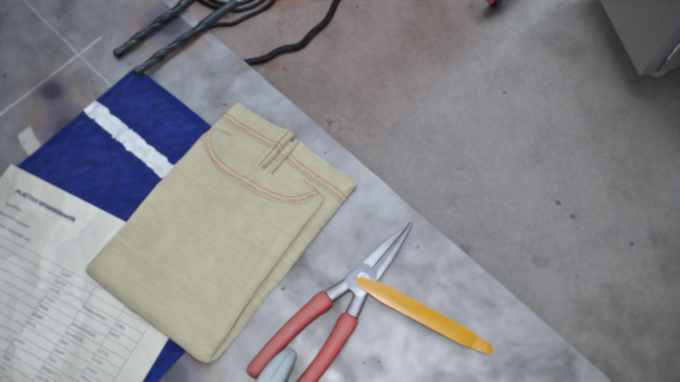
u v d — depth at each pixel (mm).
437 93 1680
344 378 518
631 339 1427
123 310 534
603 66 1719
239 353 526
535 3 1802
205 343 512
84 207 571
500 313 541
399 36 1752
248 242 547
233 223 555
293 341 530
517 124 1645
